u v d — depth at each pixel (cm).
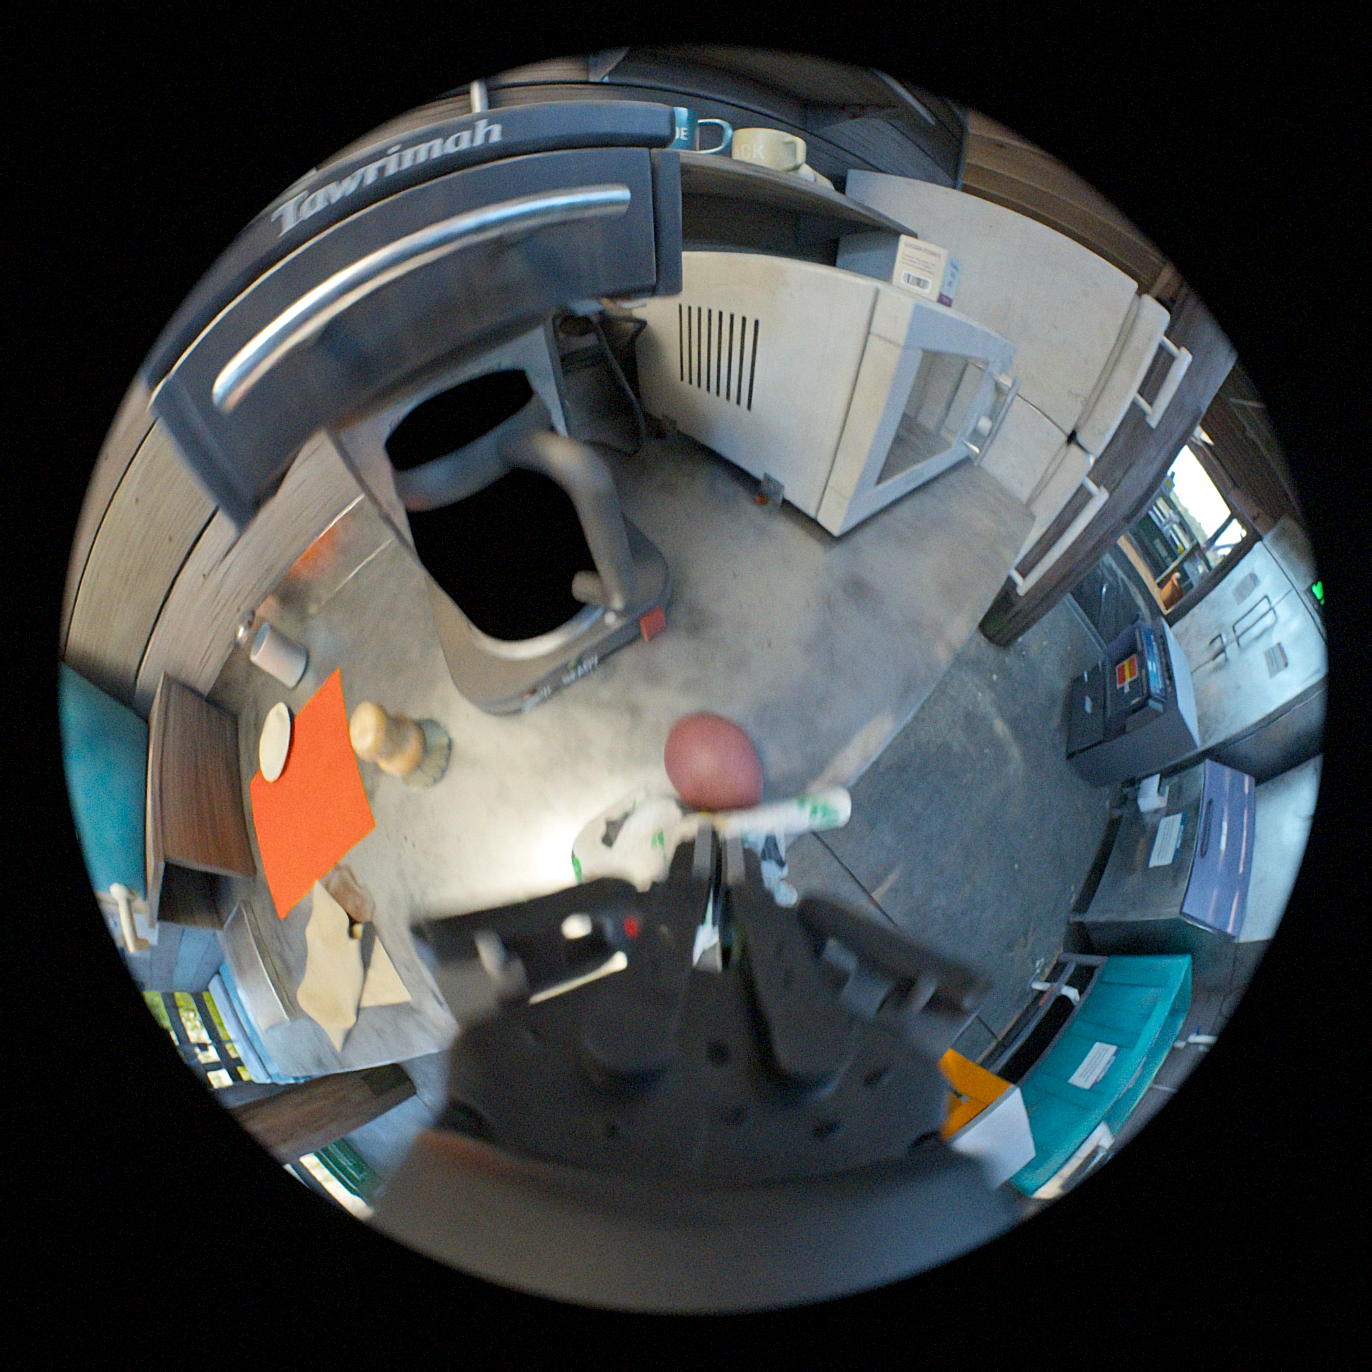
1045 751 113.4
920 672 30.4
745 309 21.6
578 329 27.8
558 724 28.7
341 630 33.2
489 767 27.2
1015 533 39.7
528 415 15.3
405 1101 42.6
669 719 28.9
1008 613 117.6
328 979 15.5
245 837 19.7
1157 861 42.7
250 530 18.7
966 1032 67.2
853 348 18.3
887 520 38.2
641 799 26.2
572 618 27.6
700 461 41.8
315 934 17.3
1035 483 39.7
